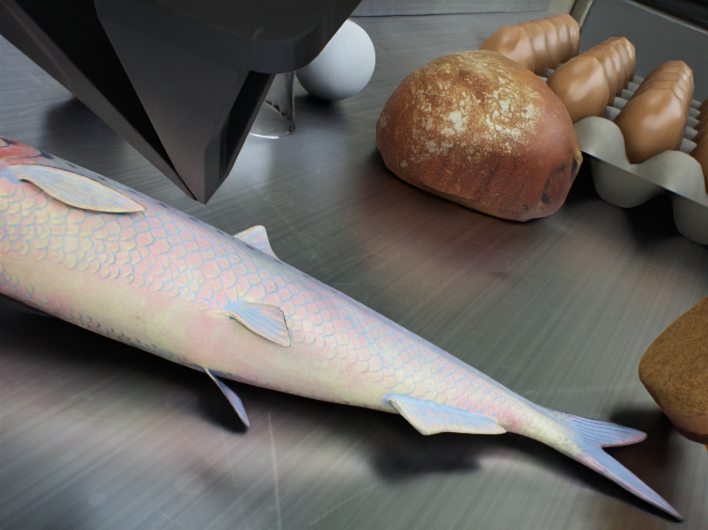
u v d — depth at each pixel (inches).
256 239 10.24
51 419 7.32
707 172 19.25
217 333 7.96
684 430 10.18
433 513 7.91
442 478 8.41
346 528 7.36
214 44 4.09
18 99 13.13
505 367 10.83
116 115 5.90
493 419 9.05
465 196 15.32
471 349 10.95
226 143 6.91
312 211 13.13
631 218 18.66
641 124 19.50
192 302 7.89
